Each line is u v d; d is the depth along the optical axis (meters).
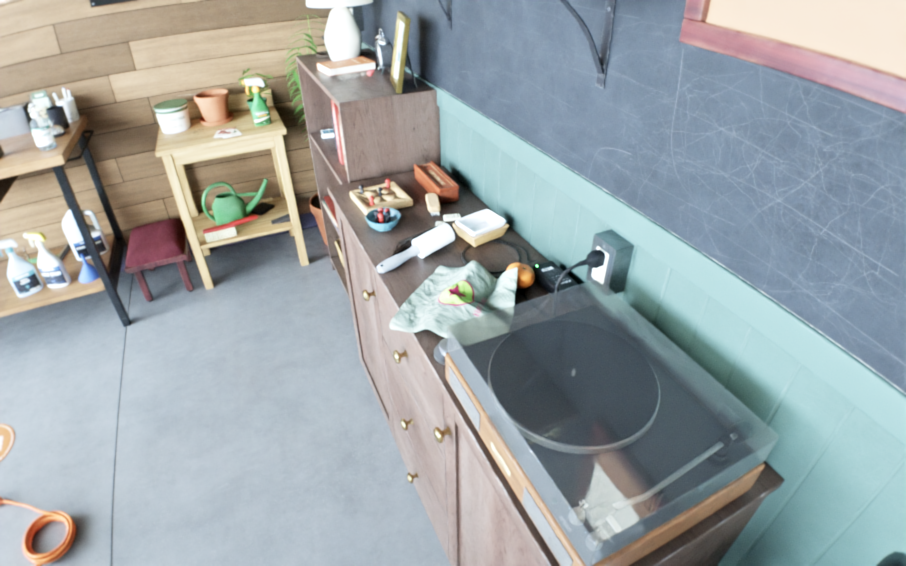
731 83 0.697
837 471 0.679
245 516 1.590
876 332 0.590
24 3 1.892
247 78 2.435
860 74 0.510
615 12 0.865
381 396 1.843
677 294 0.908
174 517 1.570
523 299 1.157
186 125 2.356
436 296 1.142
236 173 2.763
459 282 1.138
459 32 1.424
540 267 1.205
